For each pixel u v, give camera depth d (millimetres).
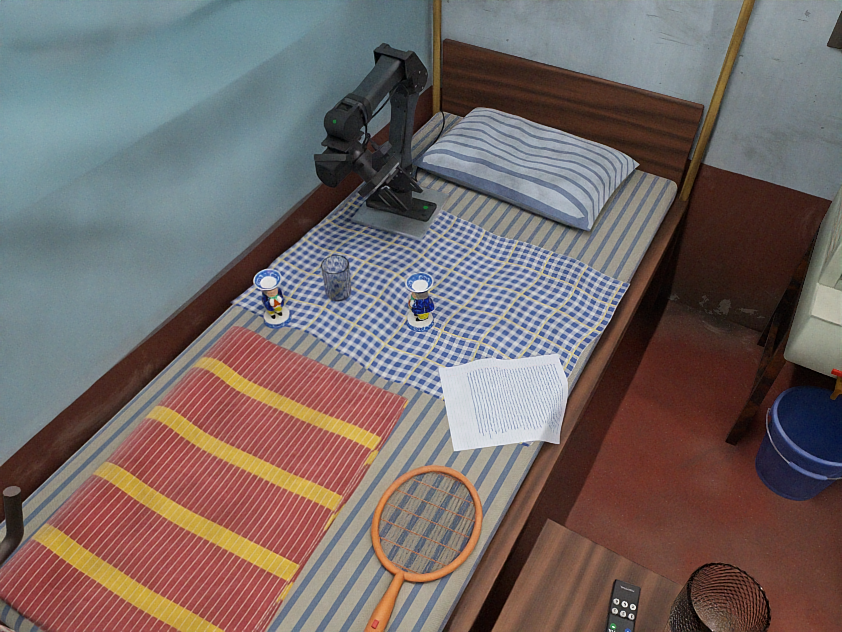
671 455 1962
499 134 2000
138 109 1298
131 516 1278
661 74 1894
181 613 1158
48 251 1240
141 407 1457
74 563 1212
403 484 1331
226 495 1309
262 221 1770
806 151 1828
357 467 1347
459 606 1245
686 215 2140
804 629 1633
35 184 1168
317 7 1646
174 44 1316
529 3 1955
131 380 1558
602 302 1662
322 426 1415
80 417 1461
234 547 1238
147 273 1478
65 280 1296
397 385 1494
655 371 2170
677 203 2047
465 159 1922
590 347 1586
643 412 2064
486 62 2095
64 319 1328
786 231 2004
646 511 1844
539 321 1621
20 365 1277
